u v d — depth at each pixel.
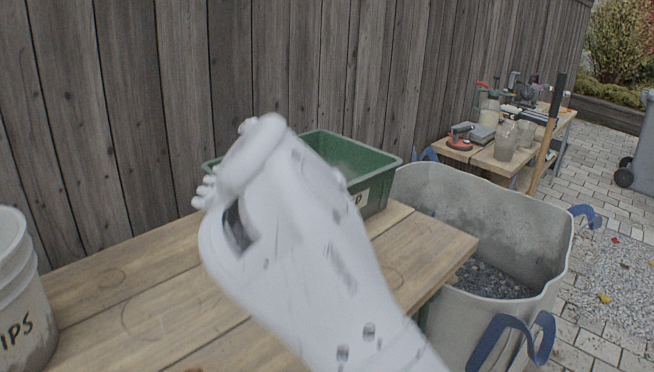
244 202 0.263
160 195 1.016
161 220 1.046
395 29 1.520
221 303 0.751
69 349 0.605
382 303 0.248
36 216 0.774
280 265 0.242
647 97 2.842
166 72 0.902
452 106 2.173
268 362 0.633
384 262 0.894
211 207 0.450
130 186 0.940
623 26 5.349
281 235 0.249
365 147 1.121
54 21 0.666
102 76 0.793
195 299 0.755
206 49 0.960
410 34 1.610
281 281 0.243
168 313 0.714
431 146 2.053
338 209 0.263
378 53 1.466
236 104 1.097
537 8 2.832
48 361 0.570
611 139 4.569
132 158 0.918
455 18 1.859
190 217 1.023
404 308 0.763
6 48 0.617
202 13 0.911
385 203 1.093
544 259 1.544
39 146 0.733
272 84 1.167
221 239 0.266
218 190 0.387
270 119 0.317
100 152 0.849
